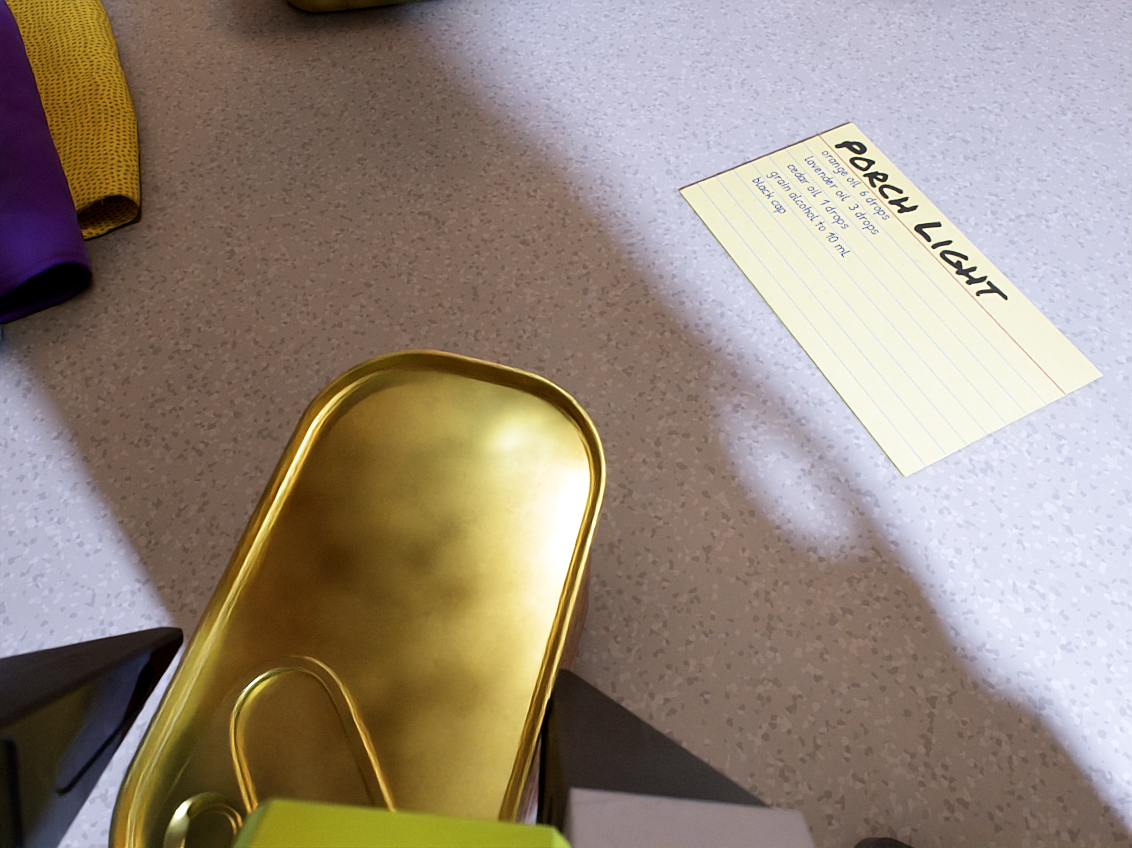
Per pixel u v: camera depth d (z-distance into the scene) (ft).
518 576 0.419
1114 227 0.866
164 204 0.913
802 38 1.033
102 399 0.786
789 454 0.741
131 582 0.694
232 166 0.941
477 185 0.917
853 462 0.735
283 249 0.876
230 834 0.361
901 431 0.747
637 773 0.309
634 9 1.069
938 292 0.825
